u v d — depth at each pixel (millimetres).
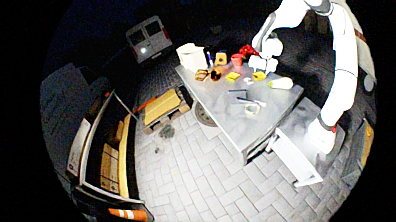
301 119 458
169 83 2453
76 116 1218
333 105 212
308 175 337
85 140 427
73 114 1104
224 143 989
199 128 1222
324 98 820
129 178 874
